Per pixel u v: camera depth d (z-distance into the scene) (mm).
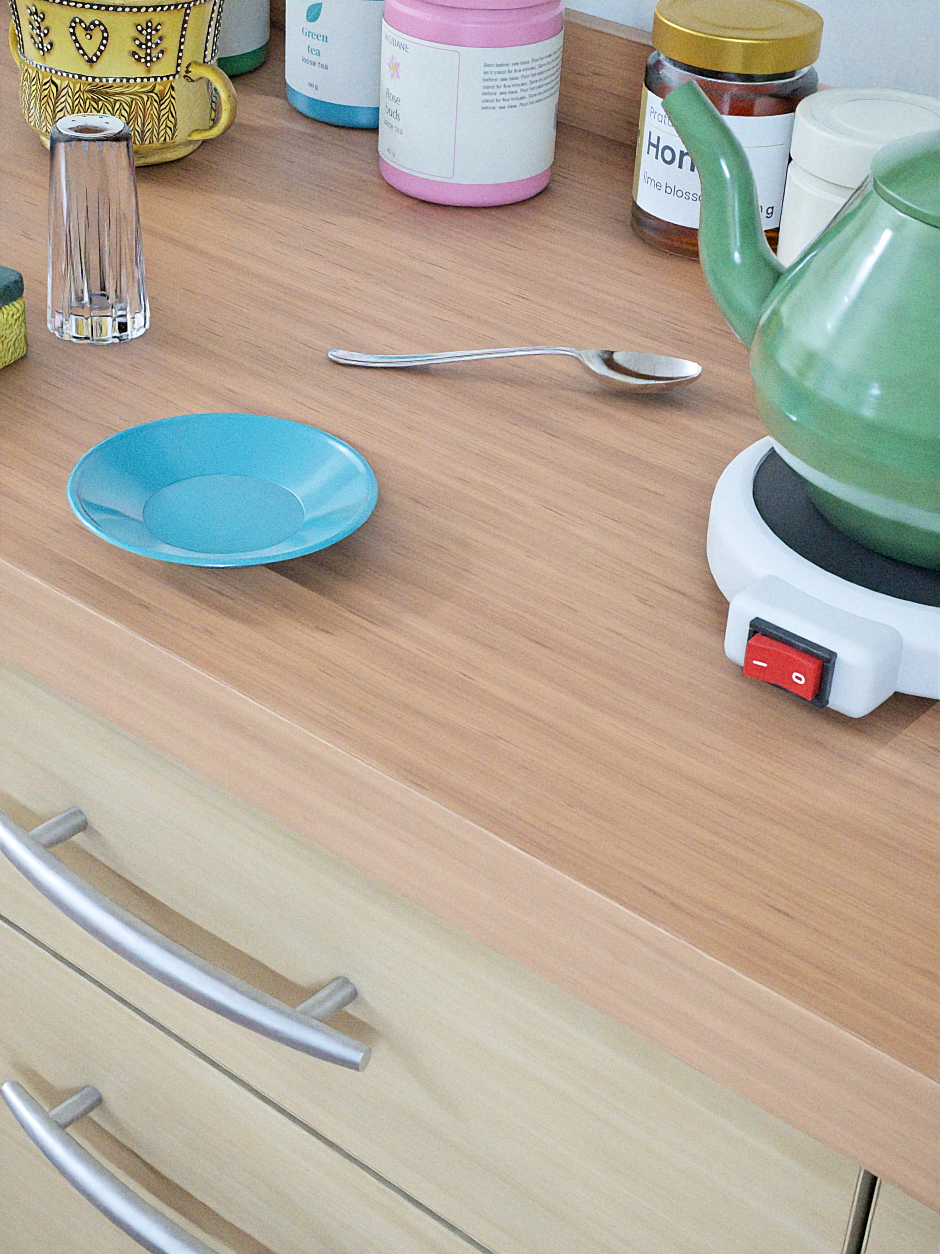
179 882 736
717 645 662
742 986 537
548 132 947
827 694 622
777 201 898
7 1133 897
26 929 819
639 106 1010
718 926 551
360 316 847
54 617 673
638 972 561
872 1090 522
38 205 923
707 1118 606
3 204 922
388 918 666
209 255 888
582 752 611
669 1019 560
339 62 1002
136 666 655
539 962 585
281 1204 776
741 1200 610
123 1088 818
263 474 725
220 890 721
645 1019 566
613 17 1037
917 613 624
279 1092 747
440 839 592
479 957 644
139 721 665
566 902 568
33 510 708
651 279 892
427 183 941
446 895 600
